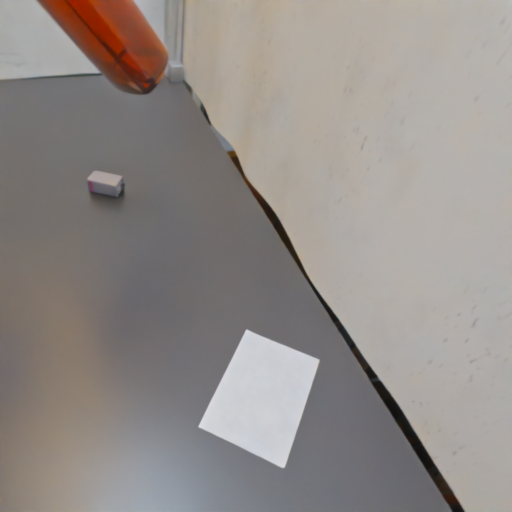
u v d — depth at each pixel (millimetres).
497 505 246
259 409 313
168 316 369
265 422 306
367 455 294
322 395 324
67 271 401
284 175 438
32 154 536
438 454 287
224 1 490
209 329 362
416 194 263
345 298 359
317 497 274
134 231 444
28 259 410
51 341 347
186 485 275
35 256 413
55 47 669
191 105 648
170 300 382
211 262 417
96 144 559
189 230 449
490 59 203
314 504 271
